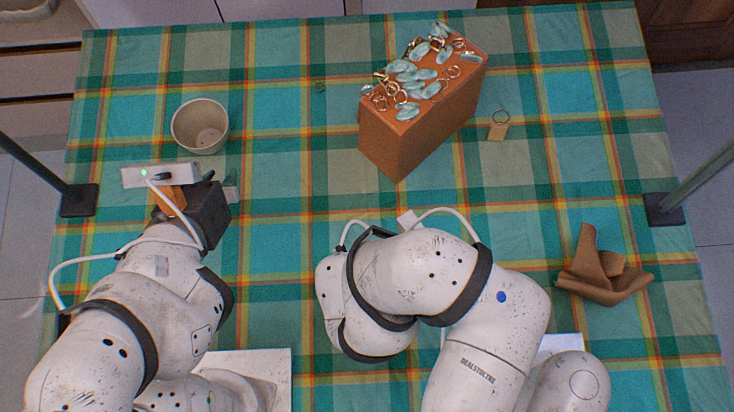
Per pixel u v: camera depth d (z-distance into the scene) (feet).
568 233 3.433
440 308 1.755
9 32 4.867
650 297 3.292
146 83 3.863
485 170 3.585
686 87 6.663
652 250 3.385
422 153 3.488
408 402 3.132
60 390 1.479
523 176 3.565
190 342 1.940
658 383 3.133
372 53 3.898
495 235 3.441
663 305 3.275
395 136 3.065
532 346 1.783
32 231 6.265
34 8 4.731
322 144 3.675
